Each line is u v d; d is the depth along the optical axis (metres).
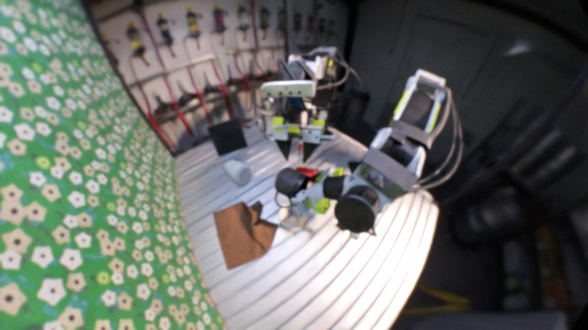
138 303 0.090
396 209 0.405
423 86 1.178
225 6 0.584
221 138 0.611
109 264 0.090
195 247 0.358
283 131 0.340
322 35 1.178
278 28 0.897
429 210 0.373
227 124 0.587
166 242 0.258
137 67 0.511
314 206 0.244
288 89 0.198
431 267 0.644
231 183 0.543
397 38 1.060
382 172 0.140
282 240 0.382
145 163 0.346
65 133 0.083
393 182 0.142
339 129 2.178
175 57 0.636
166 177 0.464
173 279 0.194
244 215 0.444
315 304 0.243
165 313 0.115
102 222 0.116
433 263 0.661
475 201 0.751
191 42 0.636
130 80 0.523
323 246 0.367
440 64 0.854
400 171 0.129
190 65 0.735
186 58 0.687
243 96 1.294
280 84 0.197
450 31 0.553
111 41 0.316
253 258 0.342
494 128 0.516
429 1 0.498
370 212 0.131
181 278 0.218
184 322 0.129
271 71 1.087
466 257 0.547
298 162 0.608
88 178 0.118
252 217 0.398
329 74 0.445
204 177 0.576
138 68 0.519
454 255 0.621
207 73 0.851
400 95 1.530
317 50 0.377
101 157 0.164
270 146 0.694
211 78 0.896
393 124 0.166
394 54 1.221
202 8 0.520
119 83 0.290
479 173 0.655
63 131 0.079
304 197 0.247
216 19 0.592
